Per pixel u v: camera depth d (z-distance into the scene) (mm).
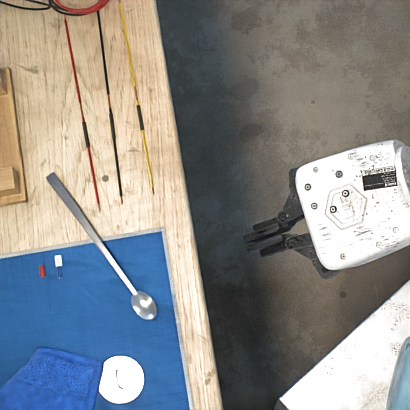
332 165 951
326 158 956
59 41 1151
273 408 1891
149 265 1094
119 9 1155
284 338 1916
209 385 1067
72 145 1126
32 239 1108
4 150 1119
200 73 2028
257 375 1905
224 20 2047
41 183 1119
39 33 1154
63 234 1107
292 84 2013
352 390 1190
